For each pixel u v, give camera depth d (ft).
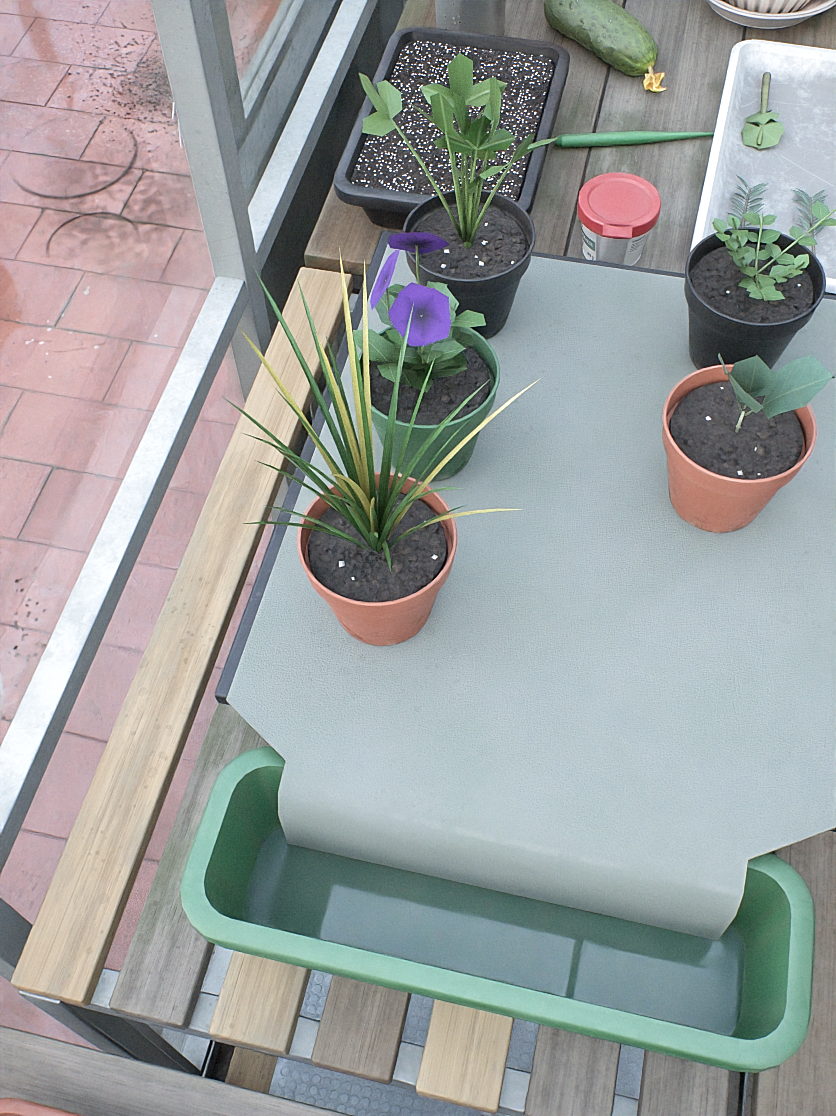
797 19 3.729
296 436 2.962
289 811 2.151
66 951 2.244
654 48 3.596
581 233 3.303
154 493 2.859
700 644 2.253
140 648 5.580
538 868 2.088
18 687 5.481
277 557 2.384
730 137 3.458
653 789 2.095
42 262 7.045
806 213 3.319
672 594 2.316
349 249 3.288
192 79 2.701
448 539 2.161
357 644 2.269
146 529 2.850
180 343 6.658
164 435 2.934
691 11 3.872
